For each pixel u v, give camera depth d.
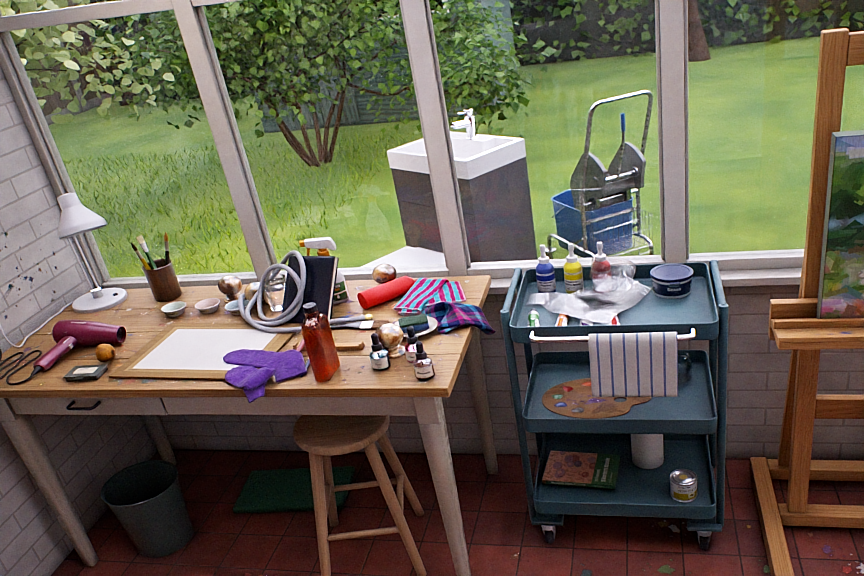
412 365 1.982
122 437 2.946
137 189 6.888
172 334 2.312
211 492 2.862
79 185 7.317
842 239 1.787
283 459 2.988
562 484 2.382
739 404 2.550
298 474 2.849
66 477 2.657
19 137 2.506
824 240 1.816
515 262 2.509
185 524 2.607
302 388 1.951
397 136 7.471
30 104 2.510
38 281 2.565
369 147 7.177
